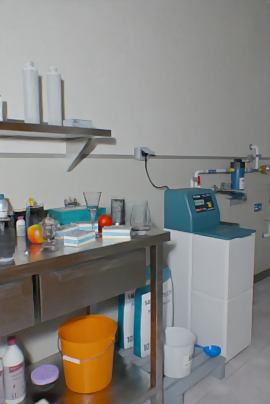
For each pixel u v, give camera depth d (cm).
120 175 195.0
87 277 111.0
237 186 268.8
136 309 180.1
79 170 175.2
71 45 165.9
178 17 218.2
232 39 263.6
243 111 283.9
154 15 203.2
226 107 265.5
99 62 178.3
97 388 140.7
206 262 192.7
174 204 207.4
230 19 259.5
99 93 180.0
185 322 208.5
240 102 279.4
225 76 261.0
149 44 202.3
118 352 186.4
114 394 139.4
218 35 250.3
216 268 187.9
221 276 185.9
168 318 193.6
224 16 253.6
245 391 169.9
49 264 100.3
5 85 145.4
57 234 124.3
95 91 178.1
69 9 163.5
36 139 157.3
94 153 180.9
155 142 212.9
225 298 185.6
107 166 187.8
